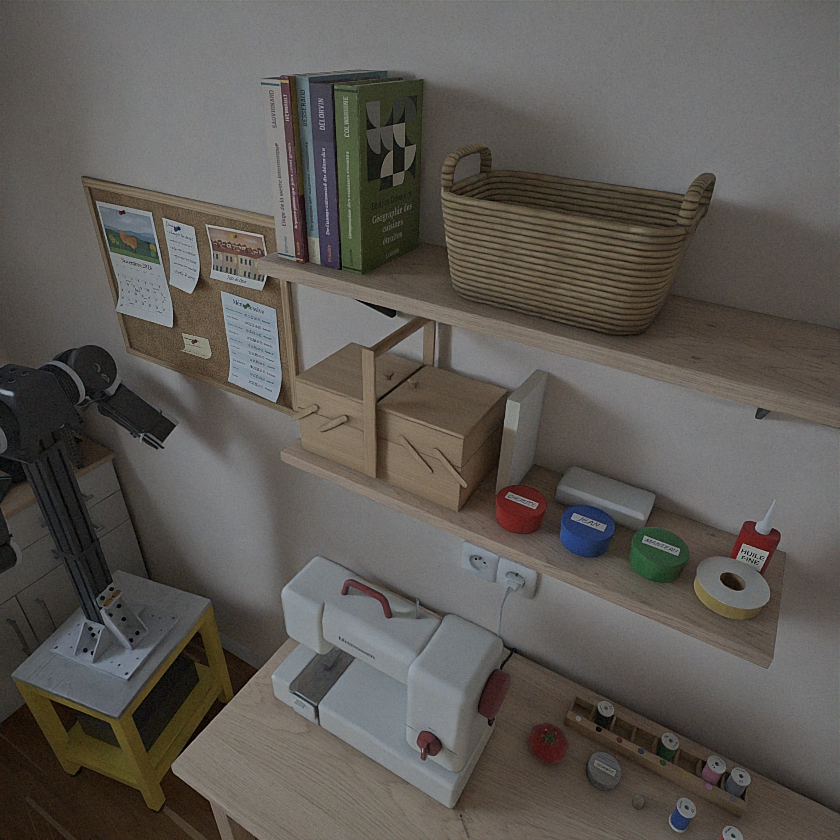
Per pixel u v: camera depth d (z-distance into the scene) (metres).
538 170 0.818
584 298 0.675
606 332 0.686
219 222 1.159
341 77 0.778
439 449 0.898
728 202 0.722
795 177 0.678
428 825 0.992
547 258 0.670
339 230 0.812
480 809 1.015
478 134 0.837
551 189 0.797
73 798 1.696
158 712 1.667
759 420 0.822
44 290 1.628
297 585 1.035
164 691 1.701
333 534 1.464
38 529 1.710
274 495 1.517
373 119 0.747
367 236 0.811
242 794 1.024
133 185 1.250
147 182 1.224
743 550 0.825
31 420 1.168
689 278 0.784
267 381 1.299
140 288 1.387
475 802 1.024
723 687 1.067
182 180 1.171
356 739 1.068
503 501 0.910
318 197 0.801
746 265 0.743
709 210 0.736
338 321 1.133
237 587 1.859
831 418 0.578
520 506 0.902
